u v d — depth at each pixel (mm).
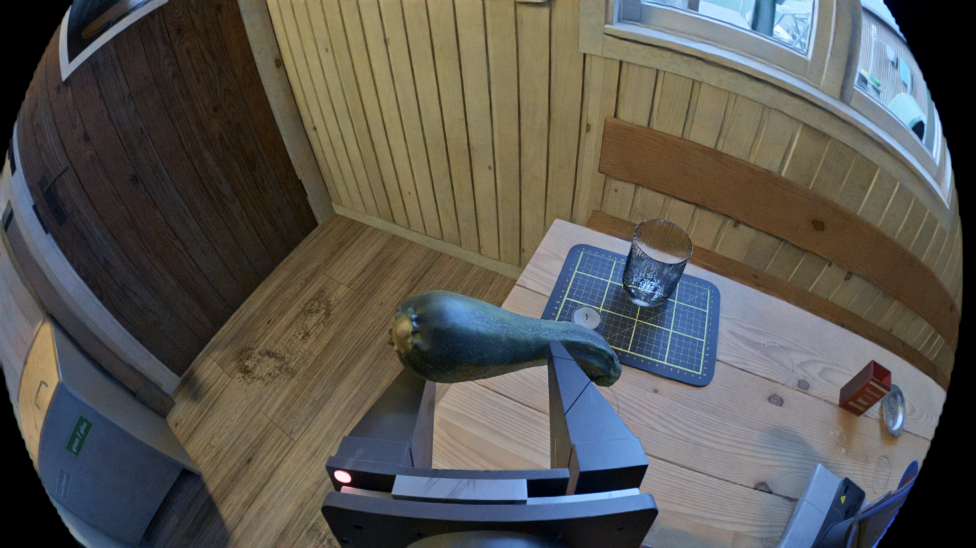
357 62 1092
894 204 476
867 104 443
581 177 1019
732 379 400
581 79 809
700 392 397
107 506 555
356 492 104
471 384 438
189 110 982
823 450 302
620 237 989
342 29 1012
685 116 734
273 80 1245
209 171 1157
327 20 1015
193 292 1242
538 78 864
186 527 835
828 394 351
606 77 773
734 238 867
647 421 385
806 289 816
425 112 1124
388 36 974
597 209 1064
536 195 1148
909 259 484
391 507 94
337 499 95
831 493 246
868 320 700
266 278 1595
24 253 445
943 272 370
